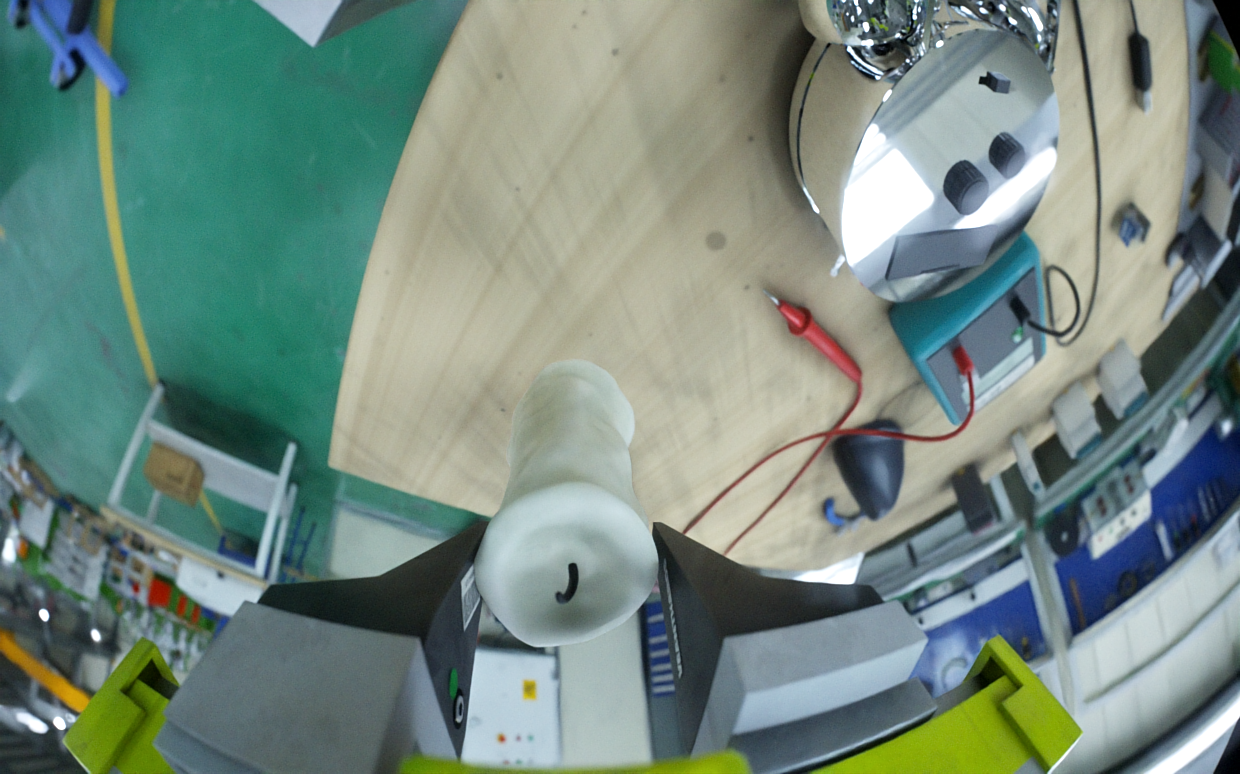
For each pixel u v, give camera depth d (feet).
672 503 1.385
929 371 0.711
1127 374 0.819
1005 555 5.098
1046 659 3.632
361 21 0.705
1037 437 1.425
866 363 0.901
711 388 0.937
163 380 4.526
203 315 3.785
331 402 5.205
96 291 3.027
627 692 9.272
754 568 3.994
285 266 3.538
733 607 0.229
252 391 4.911
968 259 0.450
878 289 0.506
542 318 0.759
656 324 0.785
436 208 0.579
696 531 1.609
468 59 0.427
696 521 1.492
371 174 3.024
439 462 1.115
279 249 3.380
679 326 0.791
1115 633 2.560
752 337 0.822
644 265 0.685
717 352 0.850
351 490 7.186
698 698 0.225
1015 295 0.545
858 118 0.338
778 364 0.887
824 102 0.392
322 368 4.696
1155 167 0.331
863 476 1.073
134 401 4.826
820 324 0.800
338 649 0.167
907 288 0.504
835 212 0.431
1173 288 0.581
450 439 1.033
